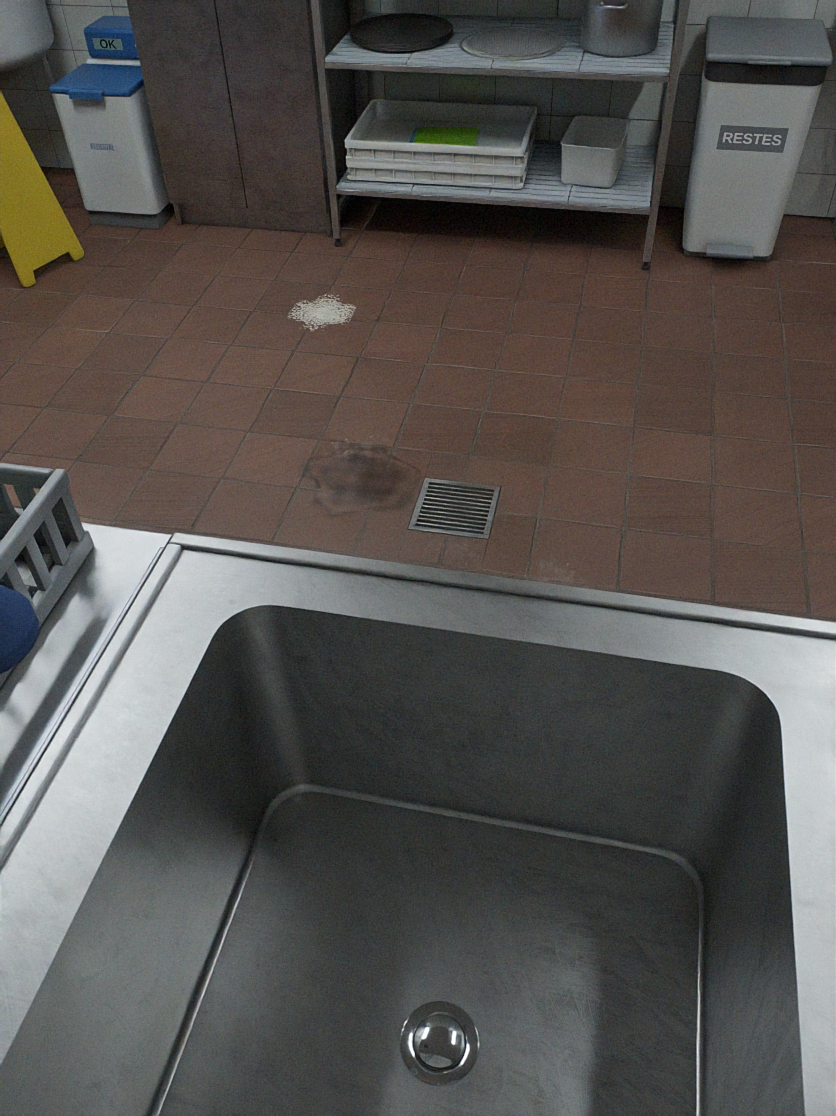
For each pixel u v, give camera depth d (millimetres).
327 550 2253
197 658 850
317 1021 910
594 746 933
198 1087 872
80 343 2957
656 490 2371
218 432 2601
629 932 963
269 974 944
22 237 3167
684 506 2325
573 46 2945
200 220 3522
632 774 949
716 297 3037
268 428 2608
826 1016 616
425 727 973
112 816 738
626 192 3107
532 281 3149
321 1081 873
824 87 3134
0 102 3022
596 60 2845
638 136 3369
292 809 1076
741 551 2205
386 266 3257
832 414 2573
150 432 2609
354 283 3179
